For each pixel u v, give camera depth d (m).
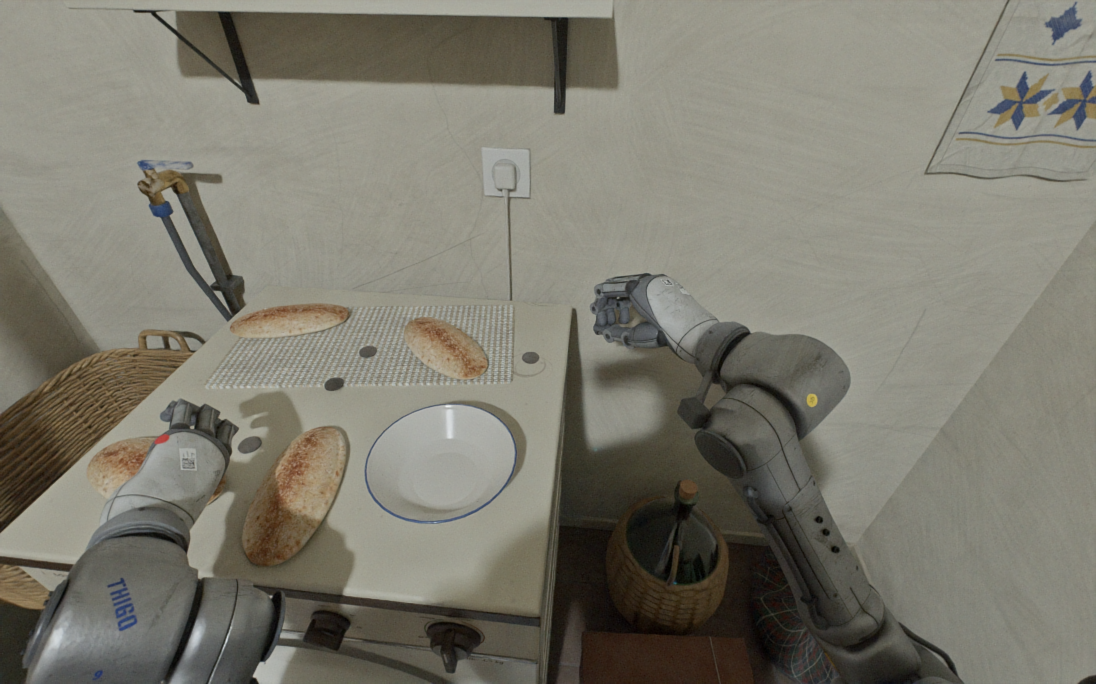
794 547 0.426
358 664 0.606
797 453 0.412
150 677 0.324
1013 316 0.922
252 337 0.797
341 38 0.757
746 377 0.432
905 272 0.892
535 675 0.600
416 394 0.711
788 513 0.413
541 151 0.829
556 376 0.745
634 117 0.782
